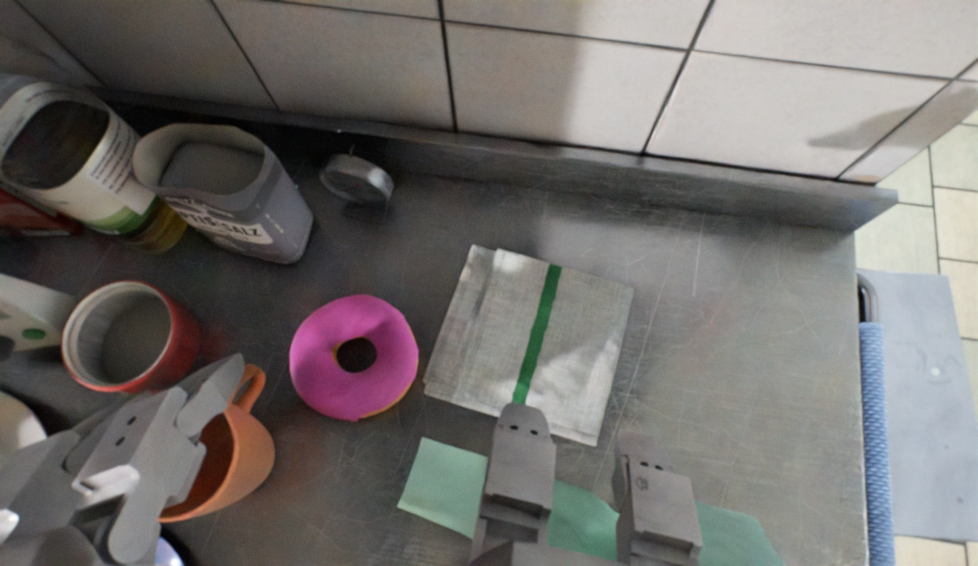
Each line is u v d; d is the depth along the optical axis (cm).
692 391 48.1
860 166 45.7
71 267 52.1
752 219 52.8
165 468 20.0
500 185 54.1
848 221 50.5
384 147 50.9
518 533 22.4
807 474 45.9
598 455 46.6
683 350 49.1
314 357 45.7
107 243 52.8
